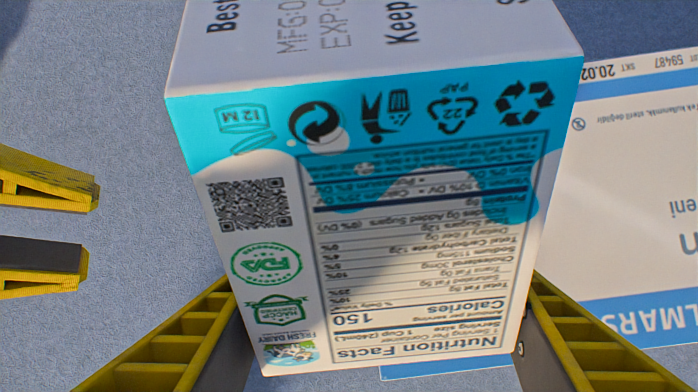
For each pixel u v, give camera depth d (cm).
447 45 8.7
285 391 31.1
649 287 24.1
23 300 32.6
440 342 13.7
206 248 32.3
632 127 25.0
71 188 13.3
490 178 10.0
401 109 8.8
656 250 24.2
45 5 34.8
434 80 8.5
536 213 10.7
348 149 9.3
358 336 13.3
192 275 32.2
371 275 11.7
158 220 32.7
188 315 13.0
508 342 13.8
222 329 12.4
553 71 8.5
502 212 10.6
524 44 8.6
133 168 33.2
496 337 13.7
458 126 9.1
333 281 11.7
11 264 13.2
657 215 24.4
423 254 11.3
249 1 10.1
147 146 33.3
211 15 9.9
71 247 14.9
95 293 32.4
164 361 12.0
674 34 32.3
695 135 24.8
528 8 9.3
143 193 32.9
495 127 9.2
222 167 9.4
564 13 32.8
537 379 12.3
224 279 14.8
